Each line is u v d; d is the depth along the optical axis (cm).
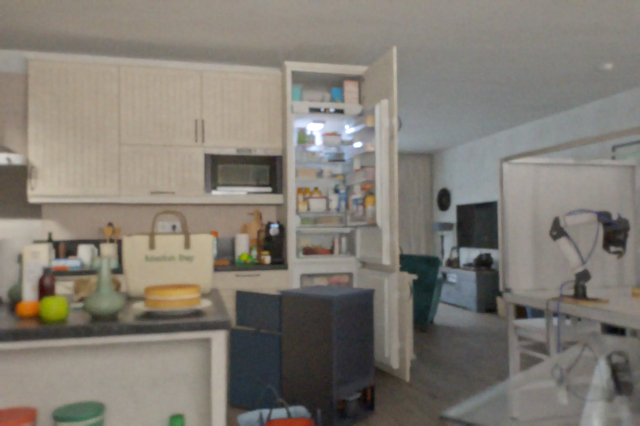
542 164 348.2
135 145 393.9
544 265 347.6
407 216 971.1
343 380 312.1
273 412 274.7
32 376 160.4
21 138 410.4
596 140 259.6
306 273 406.6
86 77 387.2
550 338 368.1
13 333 140.3
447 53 424.6
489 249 786.8
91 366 164.2
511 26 370.1
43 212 412.7
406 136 796.5
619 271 358.6
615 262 358.1
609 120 570.2
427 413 338.6
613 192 359.7
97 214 421.6
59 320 150.8
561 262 348.8
